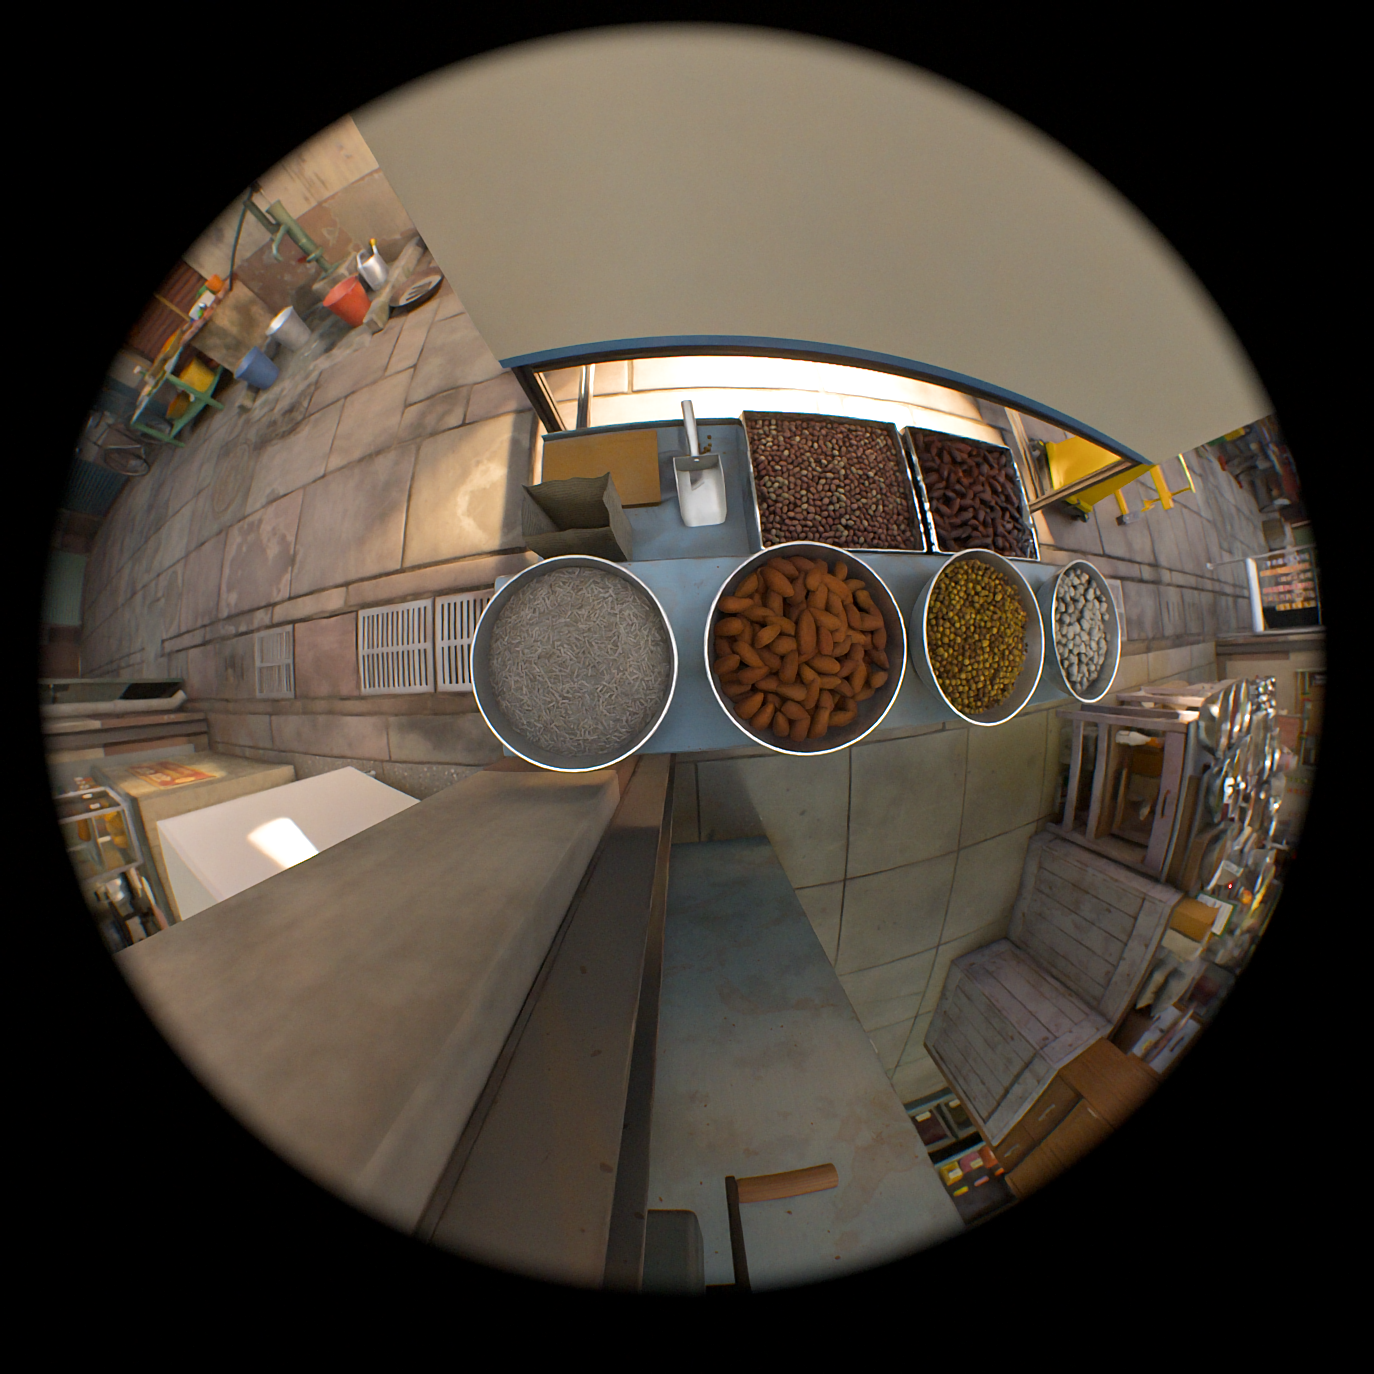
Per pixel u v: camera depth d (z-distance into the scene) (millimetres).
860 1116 216
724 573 392
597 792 352
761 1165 174
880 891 1170
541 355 495
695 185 211
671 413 1213
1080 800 1179
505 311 376
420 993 86
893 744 1184
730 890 861
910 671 390
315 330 1235
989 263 230
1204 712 472
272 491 1214
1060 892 913
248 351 955
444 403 1220
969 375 478
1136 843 760
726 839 1174
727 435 539
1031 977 842
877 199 195
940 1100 1026
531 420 1216
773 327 456
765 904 780
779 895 810
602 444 528
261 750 1180
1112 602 321
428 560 1200
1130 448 479
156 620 1201
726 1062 350
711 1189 147
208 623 1200
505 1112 60
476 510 1205
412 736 1185
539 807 310
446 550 1201
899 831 1176
